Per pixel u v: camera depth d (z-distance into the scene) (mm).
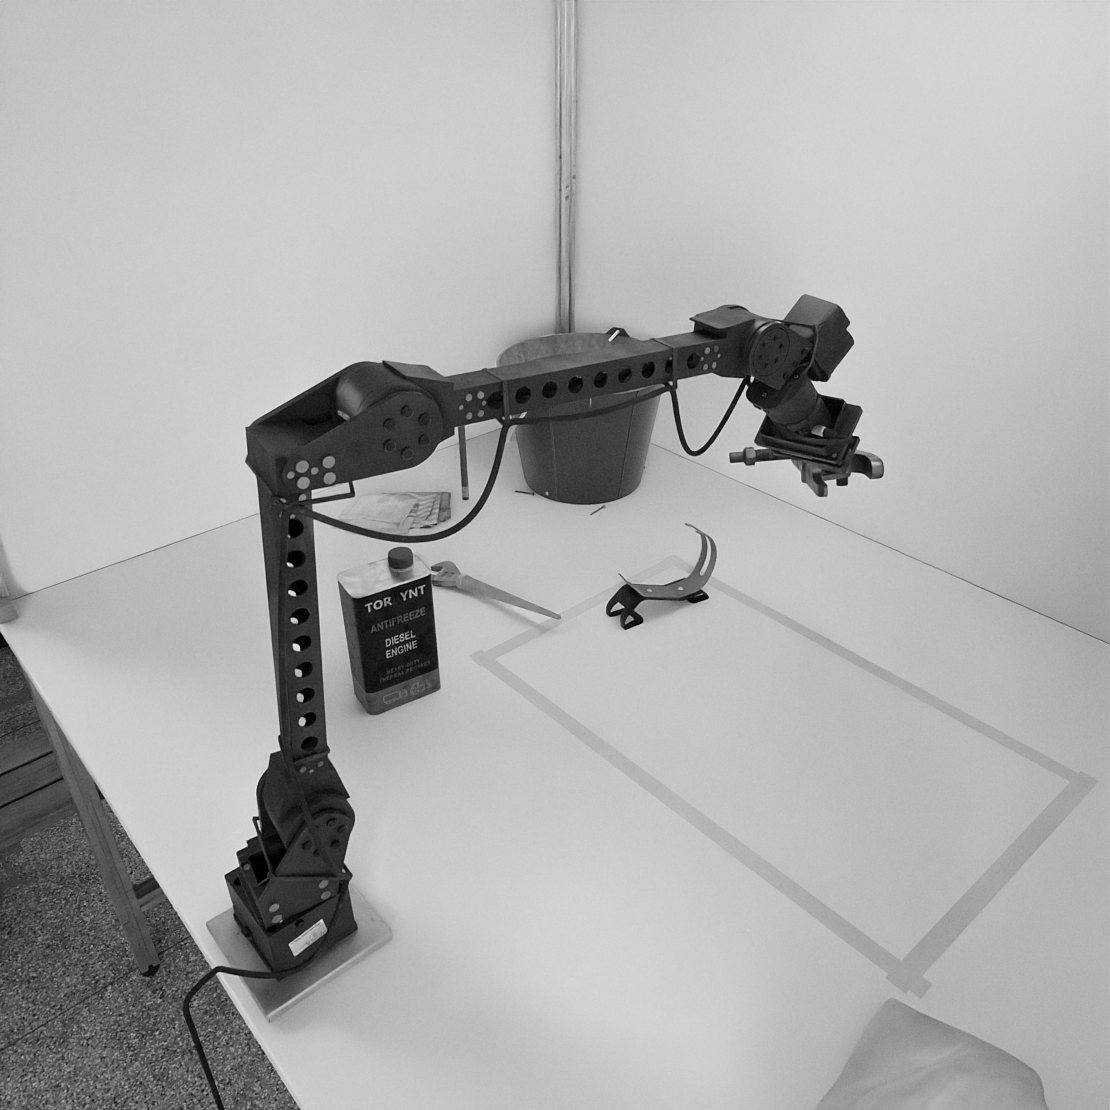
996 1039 859
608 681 1297
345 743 1194
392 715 1239
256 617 1429
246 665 1330
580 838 1061
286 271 1556
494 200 1775
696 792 1120
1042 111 1186
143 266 1403
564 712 1242
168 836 1066
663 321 1806
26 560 1462
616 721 1227
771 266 1575
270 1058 861
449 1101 814
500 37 1646
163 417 1516
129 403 1471
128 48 1277
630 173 1737
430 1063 842
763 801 1108
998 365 1343
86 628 1406
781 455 1081
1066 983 907
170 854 1044
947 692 1274
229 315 1521
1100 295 1210
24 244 1288
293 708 802
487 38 1630
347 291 1646
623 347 857
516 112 1729
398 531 1638
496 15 1623
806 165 1460
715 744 1190
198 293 1474
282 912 871
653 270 1779
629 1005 889
